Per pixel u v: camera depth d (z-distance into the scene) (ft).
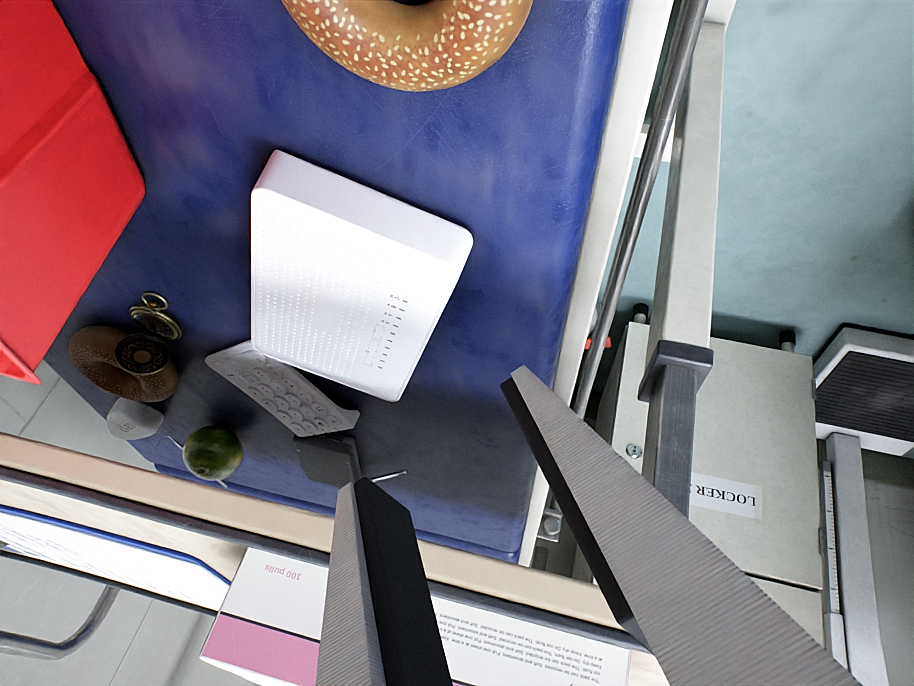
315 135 1.096
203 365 1.989
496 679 1.023
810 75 3.346
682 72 1.853
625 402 4.498
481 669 1.031
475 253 1.238
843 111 3.458
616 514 0.180
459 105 0.972
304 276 1.268
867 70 3.260
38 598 3.429
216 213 1.343
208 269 1.530
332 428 1.996
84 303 1.846
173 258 1.529
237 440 2.359
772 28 3.205
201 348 1.894
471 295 1.351
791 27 3.179
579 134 0.967
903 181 3.706
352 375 1.567
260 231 1.184
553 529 3.388
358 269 1.203
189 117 1.135
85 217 1.125
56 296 1.097
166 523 1.087
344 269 1.218
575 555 5.234
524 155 1.018
